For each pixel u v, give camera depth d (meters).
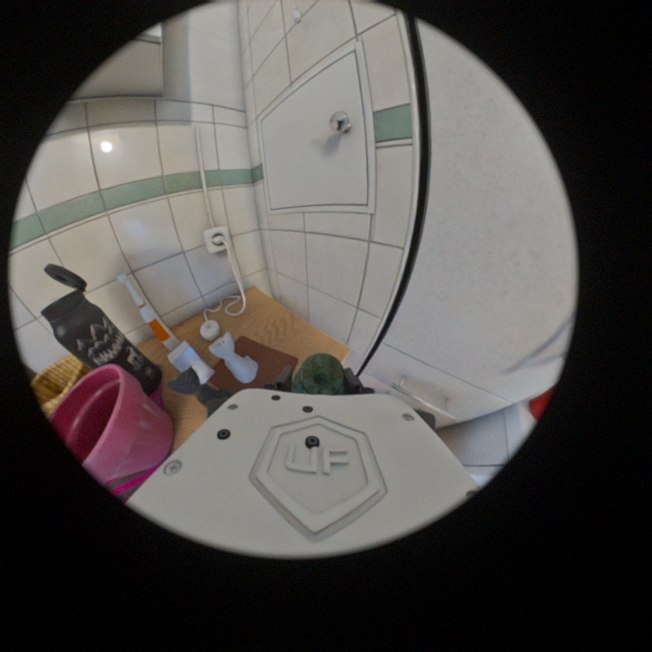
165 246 0.265
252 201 0.402
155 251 0.249
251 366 0.196
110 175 0.122
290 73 0.129
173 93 0.124
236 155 0.307
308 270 0.355
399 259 0.180
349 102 0.113
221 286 0.415
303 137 0.196
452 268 0.120
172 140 0.182
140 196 0.186
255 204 0.413
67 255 0.093
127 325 0.218
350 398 0.052
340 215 0.229
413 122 0.082
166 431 0.086
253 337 0.291
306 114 0.165
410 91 0.061
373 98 0.093
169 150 0.189
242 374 0.179
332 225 0.251
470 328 0.110
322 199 0.238
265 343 0.275
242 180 0.352
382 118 0.103
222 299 0.429
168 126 0.159
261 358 0.239
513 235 0.051
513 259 0.056
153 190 0.202
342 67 0.082
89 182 0.094
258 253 0.482
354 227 0.219
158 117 0.134
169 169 0.209
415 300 0.176
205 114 0.197
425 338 0.174
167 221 0.251
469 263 0.100
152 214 0.219
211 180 0.292
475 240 0.088
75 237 0.101
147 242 0.229
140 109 0.100
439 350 0.155
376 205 0.175
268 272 0.530
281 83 0.151
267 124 0.232
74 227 0.096
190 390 0.106
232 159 0.305
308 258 0.337
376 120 0.110
